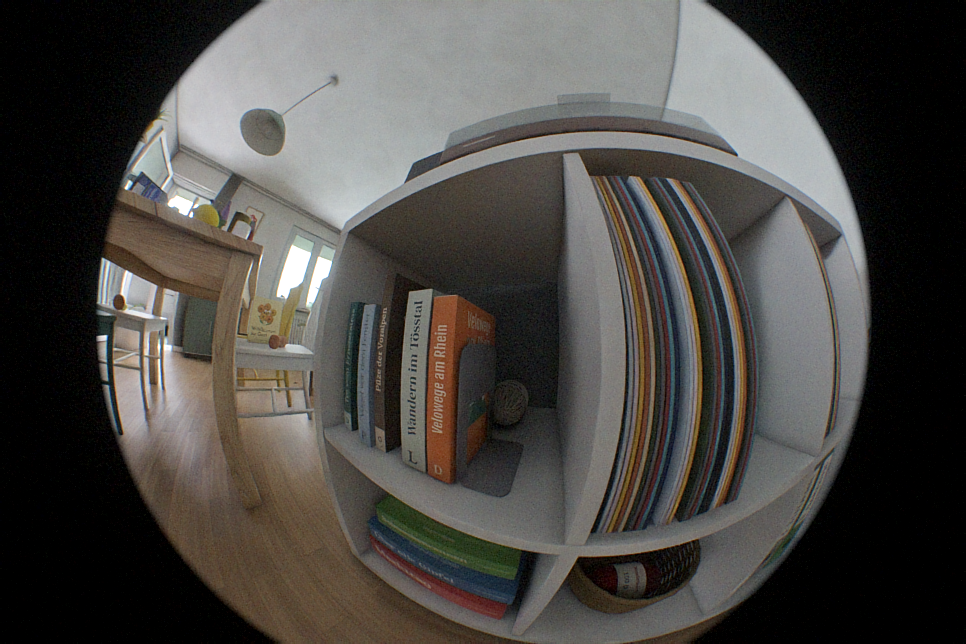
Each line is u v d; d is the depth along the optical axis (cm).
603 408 7.9
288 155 80.0
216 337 13.2
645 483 6.2
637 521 5.2
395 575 10.2
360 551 12.8
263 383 79.9
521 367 45.4
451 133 111.1
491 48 37.1
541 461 18.0
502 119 96.8
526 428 28.4
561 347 34.5
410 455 15.6
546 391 42.0
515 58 43.6
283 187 116.1
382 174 149.3
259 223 114.7
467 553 12.3
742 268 10.6
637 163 10.0
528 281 45.8
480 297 53.8
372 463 14.5
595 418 8.2
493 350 25.8
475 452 19.6
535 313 46.5
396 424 19.7
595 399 8.8
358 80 43.9
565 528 7.3
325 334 20.8
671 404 7.0
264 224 123.2
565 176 13.1
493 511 10.3
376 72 42.8
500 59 45.4
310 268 208.9
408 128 100.7
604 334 8.7
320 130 73.2
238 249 17.1
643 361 8.4
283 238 156.8
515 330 47.7
